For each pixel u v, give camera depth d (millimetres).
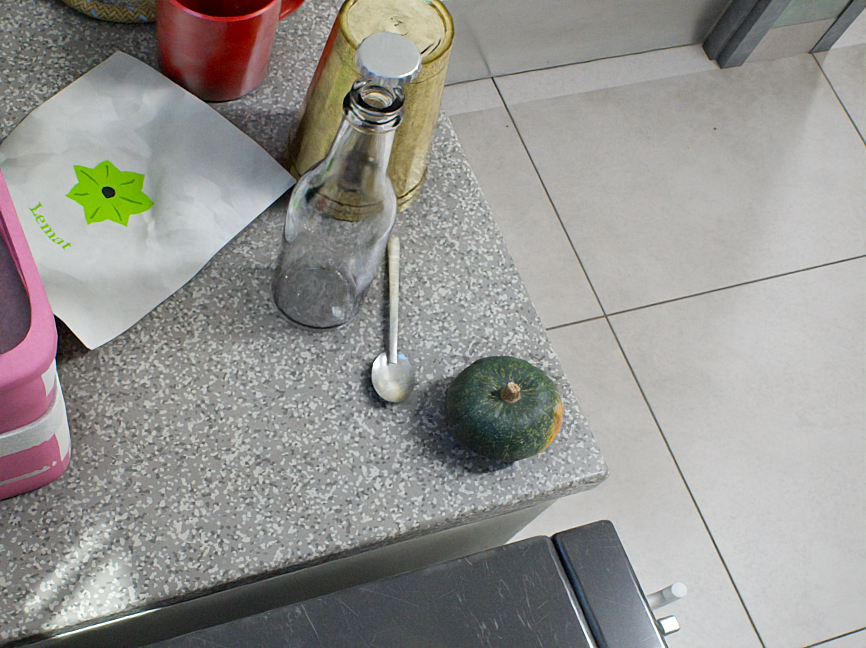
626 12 1944
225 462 734
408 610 513
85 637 738
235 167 795
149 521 712
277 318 779
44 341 530
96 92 817
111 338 742
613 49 2044
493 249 827
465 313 803
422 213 829
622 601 533
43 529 700
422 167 797
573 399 792
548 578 529
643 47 2069
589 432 784
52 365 570
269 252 797
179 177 789
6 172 761
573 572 535
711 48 2100
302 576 771
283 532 723
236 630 498
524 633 517
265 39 792
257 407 752
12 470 650
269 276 790
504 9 1828
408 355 784
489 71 1987
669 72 2090
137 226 787
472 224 832
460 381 741
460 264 818
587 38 1984
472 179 848
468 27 1844
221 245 783
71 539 700
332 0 890
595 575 535
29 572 689
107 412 734
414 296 802
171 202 784
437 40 694
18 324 622
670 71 2091
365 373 773
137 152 809
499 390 732
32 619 679
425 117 736
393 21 694
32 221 755
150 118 817
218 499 724
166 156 798
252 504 727
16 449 624
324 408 759
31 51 829
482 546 890
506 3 1815
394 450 756
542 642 517
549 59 2010
